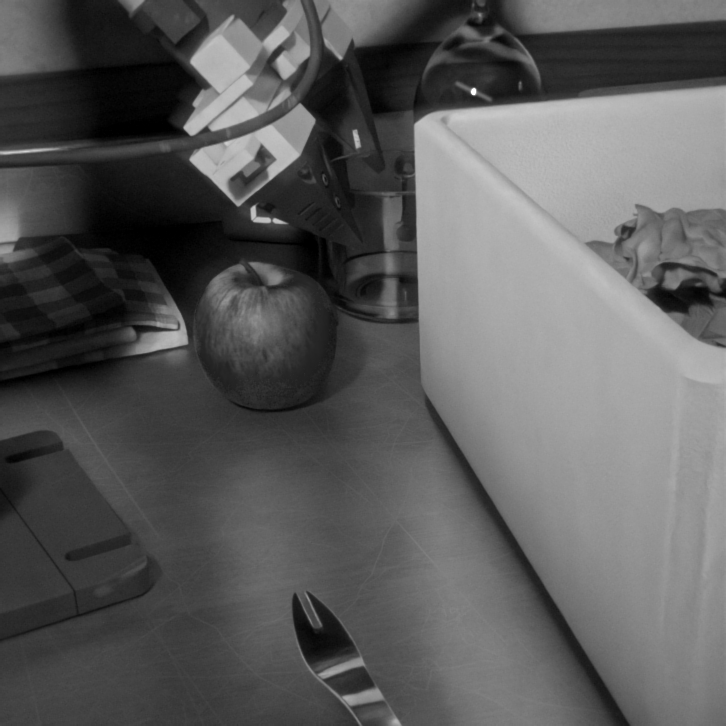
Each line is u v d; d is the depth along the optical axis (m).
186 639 0.437
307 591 0.448
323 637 0.430
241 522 0.505
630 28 0.882
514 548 0.481
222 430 0.577
